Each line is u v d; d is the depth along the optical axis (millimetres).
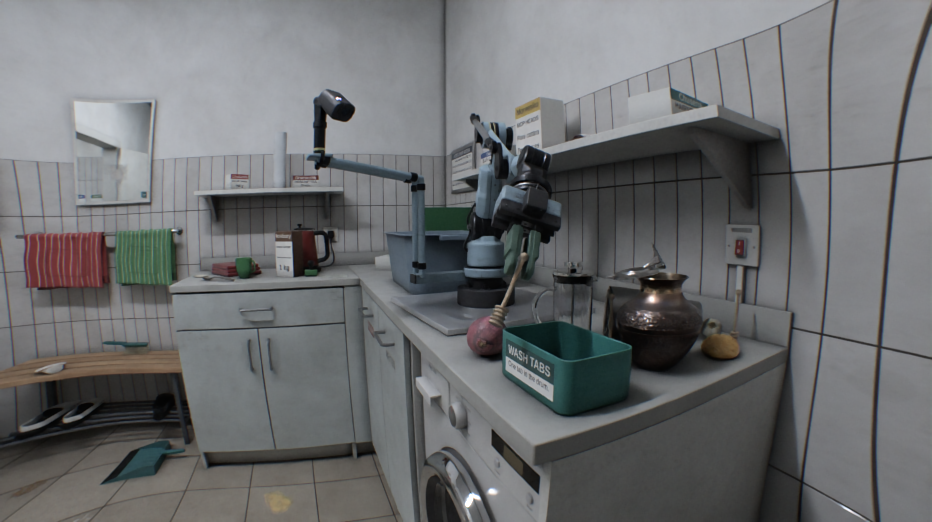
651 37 925
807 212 593
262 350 1619
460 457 797
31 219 1640
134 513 1213
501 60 1740
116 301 1818
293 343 1668
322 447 1798
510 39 1648
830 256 556
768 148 661
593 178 1214
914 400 475
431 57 2422
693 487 541
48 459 1525
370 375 1650
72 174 1690
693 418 514
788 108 607
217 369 1545
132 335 1861
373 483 1613
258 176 2106
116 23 1715
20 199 1623
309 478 1604
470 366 666
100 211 1758
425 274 1046
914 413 476
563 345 656
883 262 490
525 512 520
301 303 1674
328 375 1731
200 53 1905
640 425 469
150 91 1815
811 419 580
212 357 1536
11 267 1628
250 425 1605
